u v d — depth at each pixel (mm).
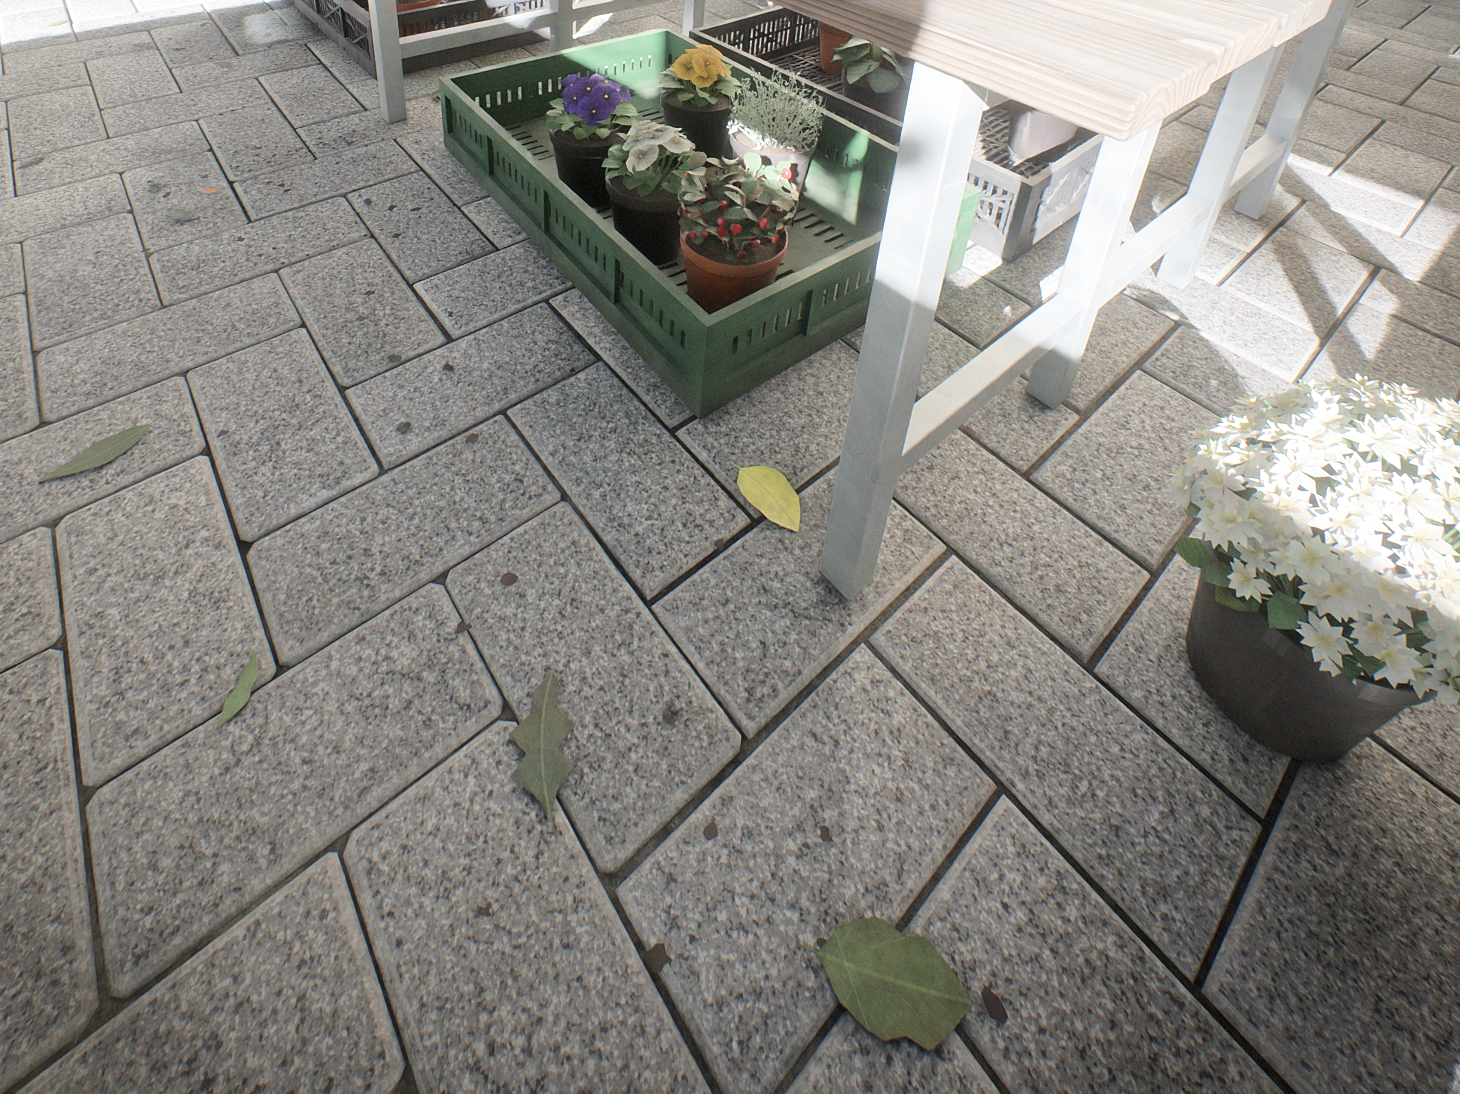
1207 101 1435
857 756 500
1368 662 420
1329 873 458
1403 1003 412
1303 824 479
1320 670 460
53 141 1126
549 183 889
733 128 989
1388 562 410
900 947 420
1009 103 1346
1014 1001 406
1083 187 1081
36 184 1026
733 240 768
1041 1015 403
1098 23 427
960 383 621
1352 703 465
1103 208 678
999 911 437
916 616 580
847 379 787
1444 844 473
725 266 768
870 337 505
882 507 560
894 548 627
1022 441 729
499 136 980
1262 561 456
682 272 925
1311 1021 405
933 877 452
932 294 483
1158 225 835
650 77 1343
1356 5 2024
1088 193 685
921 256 458
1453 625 402
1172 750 511
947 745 507
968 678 544
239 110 1235
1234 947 428
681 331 739
